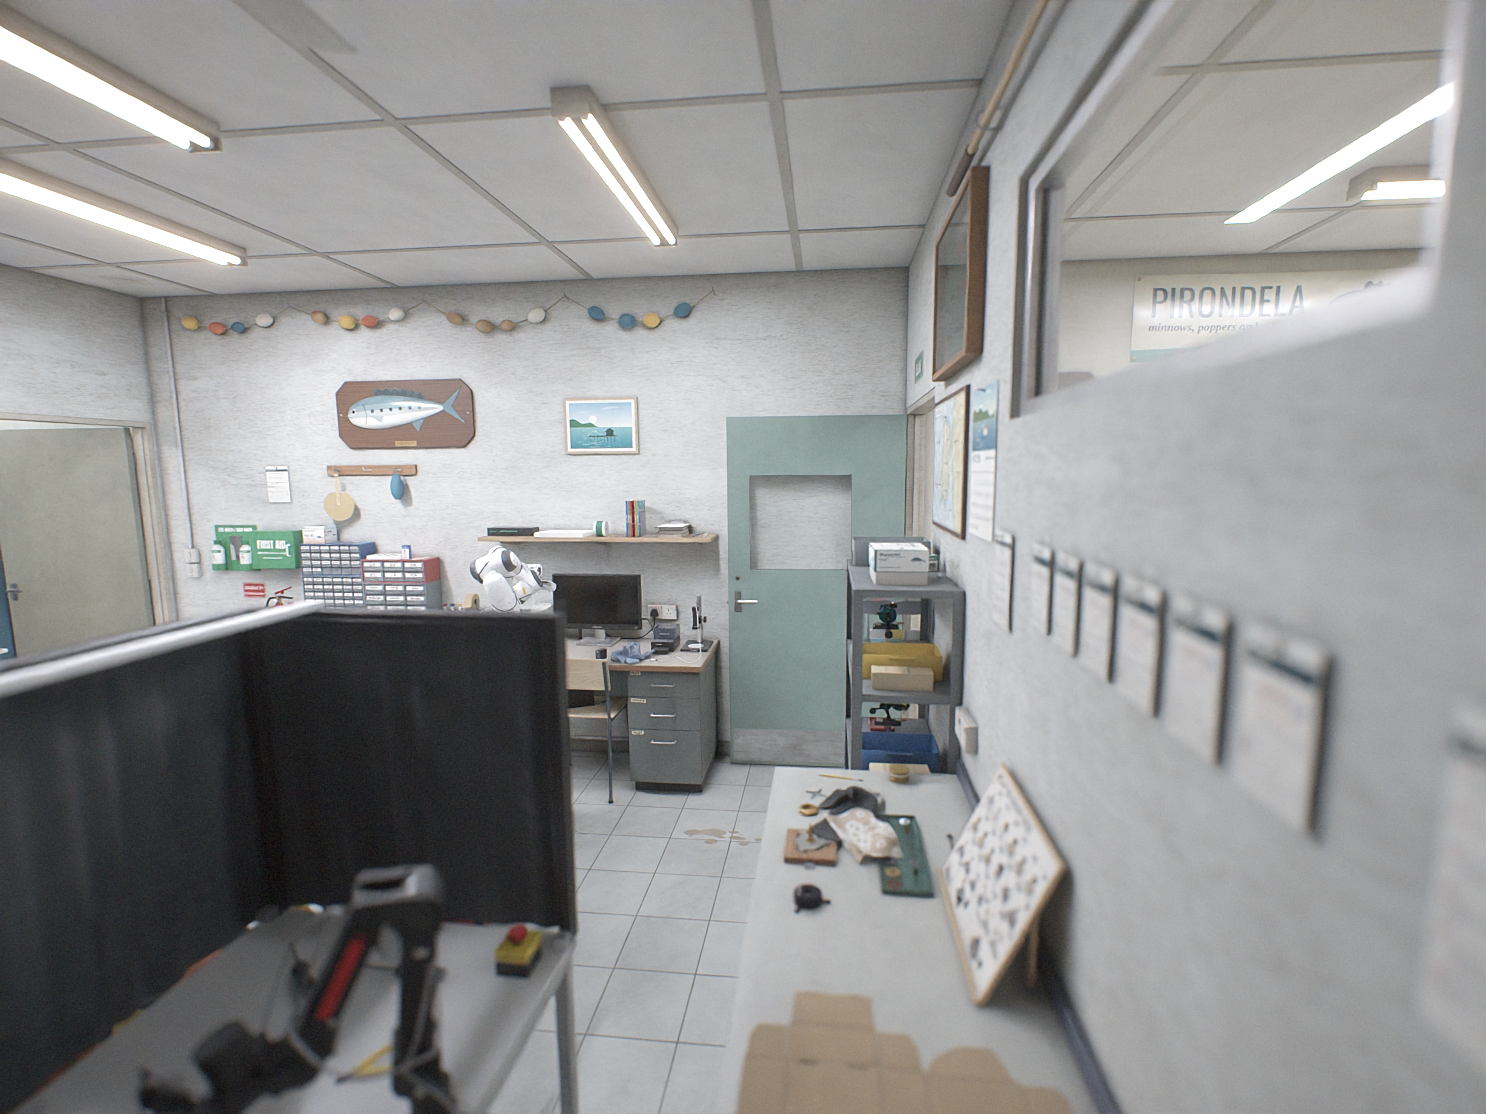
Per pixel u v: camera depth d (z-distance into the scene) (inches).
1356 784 22.46
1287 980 25.73
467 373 166.33
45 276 151.83
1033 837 53.49
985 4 66.03
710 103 83.40
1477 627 18.28
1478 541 18.27
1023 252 64.31
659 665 145.96
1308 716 24.10
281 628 60.43
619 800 149.01
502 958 54.49
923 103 84.04
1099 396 44.20
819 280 154.70
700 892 116.35
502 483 168.95
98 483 176.31
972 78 78.67
